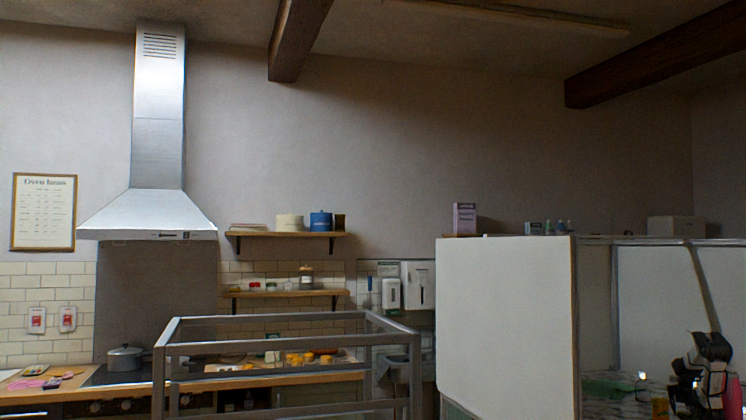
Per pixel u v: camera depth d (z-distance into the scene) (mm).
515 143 4004
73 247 3084
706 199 4355
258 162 3439
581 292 3167
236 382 2719
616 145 4275
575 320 1800
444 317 2770
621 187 4264
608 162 4242
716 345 1955
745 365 2436
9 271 2988
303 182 3517
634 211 4288
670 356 2837
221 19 3056
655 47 3283
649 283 2984
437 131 3822
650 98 4404
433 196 3783
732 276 2507
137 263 3185
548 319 1909
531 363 2005
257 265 3386
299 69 3251
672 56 3161
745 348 2438
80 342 3069
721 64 3789
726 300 2533
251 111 3446
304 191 3515
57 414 2505
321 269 3504
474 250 2466
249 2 2839
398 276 3661
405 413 3577
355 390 2927
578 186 4145
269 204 3443
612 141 4266
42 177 3066
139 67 3014
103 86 3198
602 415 2333
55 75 3126
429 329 3703
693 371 2159
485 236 2380
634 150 4324
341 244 3567
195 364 2647
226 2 2840
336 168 3588
